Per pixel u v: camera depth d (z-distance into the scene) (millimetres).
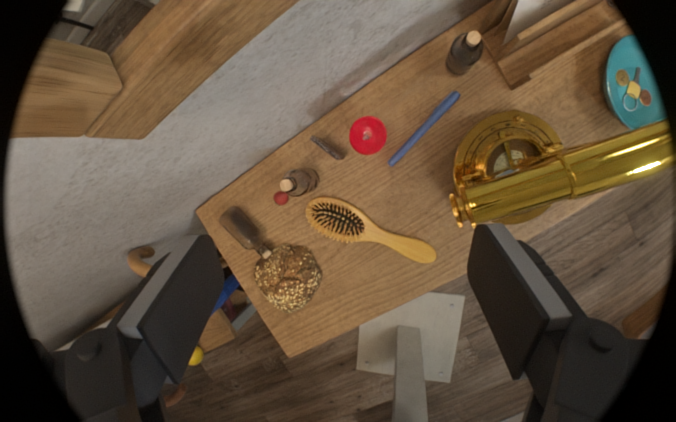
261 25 148
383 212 459
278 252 485
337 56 295
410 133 433
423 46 411
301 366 1468
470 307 1250
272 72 250
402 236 449
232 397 1602
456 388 1319
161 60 127
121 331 58
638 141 197
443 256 451
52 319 595
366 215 465
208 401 1649
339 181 466
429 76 416
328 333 511
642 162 196
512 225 423
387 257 469
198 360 936
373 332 1345
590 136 382
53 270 339
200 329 81
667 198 1004
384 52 360
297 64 263
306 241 493
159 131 227
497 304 73
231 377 1577
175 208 451
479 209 254
